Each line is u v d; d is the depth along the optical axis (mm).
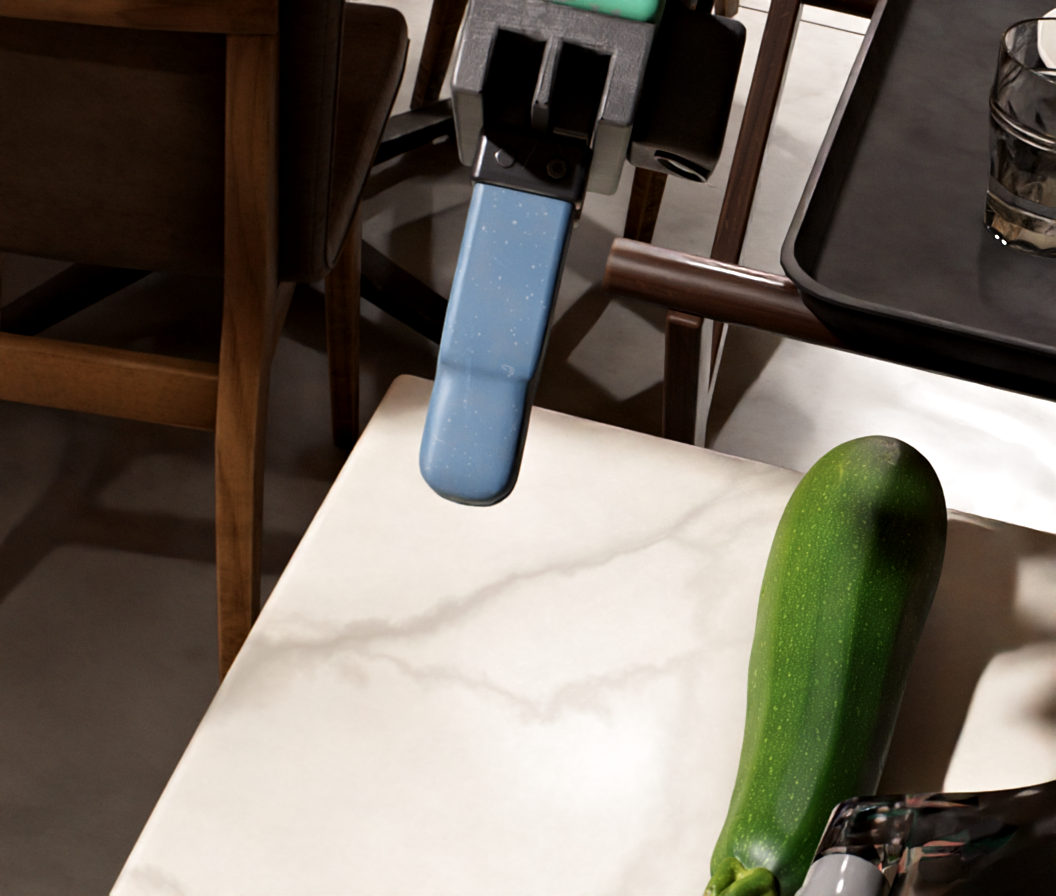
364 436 756
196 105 1503
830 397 2450
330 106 1538
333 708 649
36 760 1778
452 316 433
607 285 1114
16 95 1482
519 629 695
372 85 1844
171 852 589
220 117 1514
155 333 2284
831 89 3020
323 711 647
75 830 1729
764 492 777
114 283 2269
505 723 661
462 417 433
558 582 717
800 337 1119
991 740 701
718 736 677
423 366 2340
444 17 2668
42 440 2106
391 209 2567
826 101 2989
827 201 1164
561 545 732
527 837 627
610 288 1115
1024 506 2366
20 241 1595
